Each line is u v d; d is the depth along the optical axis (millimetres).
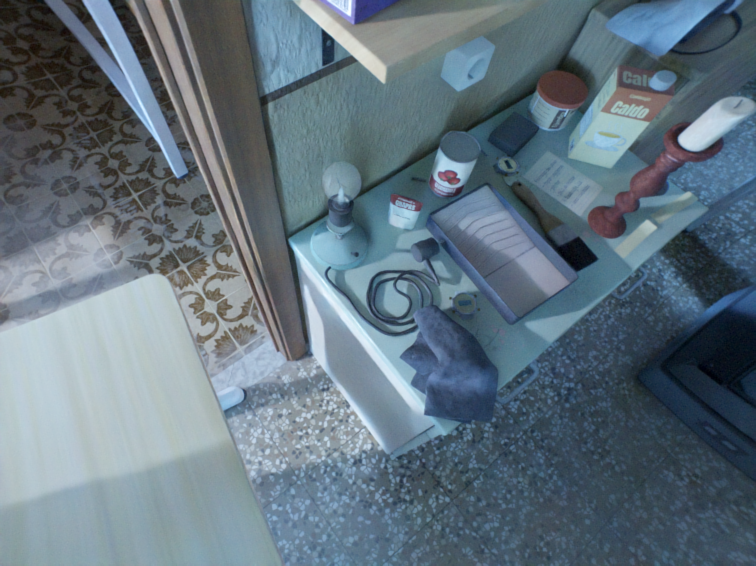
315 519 1289
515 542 1292
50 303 1530
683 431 1463
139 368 710
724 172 1967
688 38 848
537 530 1309
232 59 463
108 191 1746
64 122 1886
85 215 1692
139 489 635
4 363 702
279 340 1288
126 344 726
